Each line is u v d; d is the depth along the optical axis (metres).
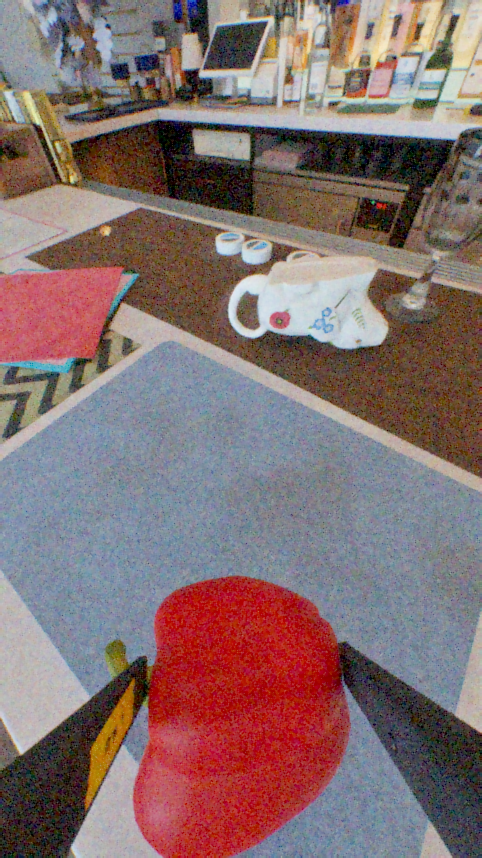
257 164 1.491
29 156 0.731
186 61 1.477
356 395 0.289
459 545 0.200
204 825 0.083
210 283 0.436
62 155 0.748
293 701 0.089
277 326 0.298
